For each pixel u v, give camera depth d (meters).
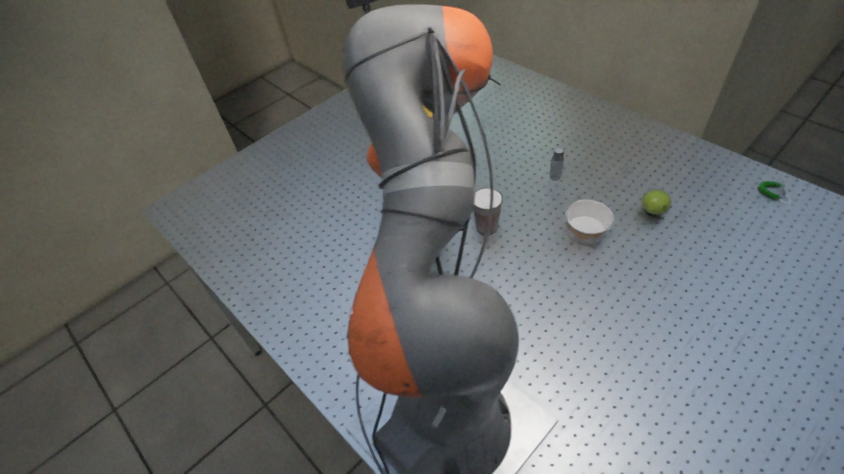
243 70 3.543
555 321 1.131
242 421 1.975
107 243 2.295
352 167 1.532
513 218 1.344
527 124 1.602
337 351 1.125
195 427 1.974
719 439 0.941
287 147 1.622
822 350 1.038
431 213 0.666
